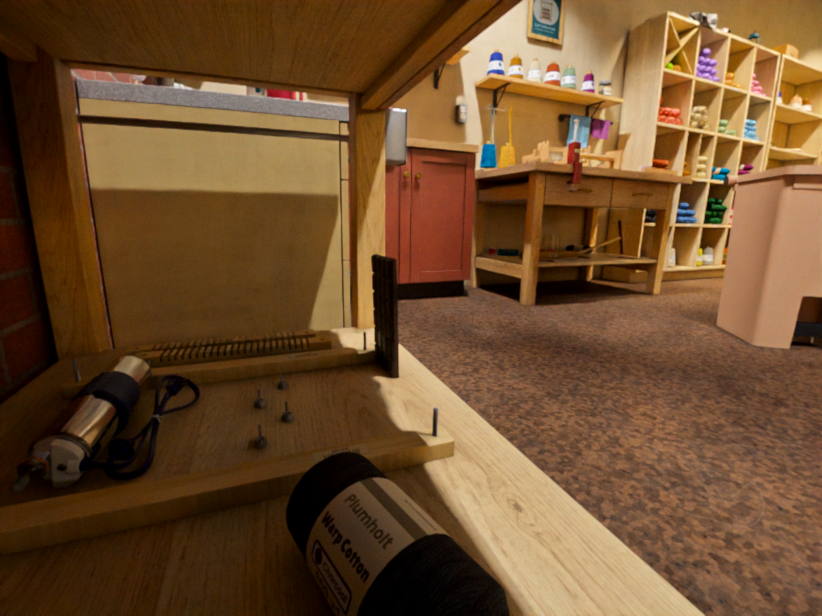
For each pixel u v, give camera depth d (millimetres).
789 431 836
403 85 589
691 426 861
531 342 1451
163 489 293
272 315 1006
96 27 428
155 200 856
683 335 1563
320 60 531
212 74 584
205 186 887
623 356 1311
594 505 618
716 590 467
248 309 980
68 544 262
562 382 1095
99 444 338
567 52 2554
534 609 226
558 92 2431
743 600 453
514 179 2310
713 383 1094
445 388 528
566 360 1268
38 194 562
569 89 2409
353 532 202
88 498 280
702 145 2926
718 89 2784
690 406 955
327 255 1027
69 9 387
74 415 337
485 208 2570
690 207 3050
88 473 337
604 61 2680
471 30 407
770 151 3264
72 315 610
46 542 258
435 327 1633
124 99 795
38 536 255
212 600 227
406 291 2203
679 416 906
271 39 467
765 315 1406
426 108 2280
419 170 2007
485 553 265
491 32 2328
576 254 2382
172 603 224
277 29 441
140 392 433
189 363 585
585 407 949
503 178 2266
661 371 1182
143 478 334
